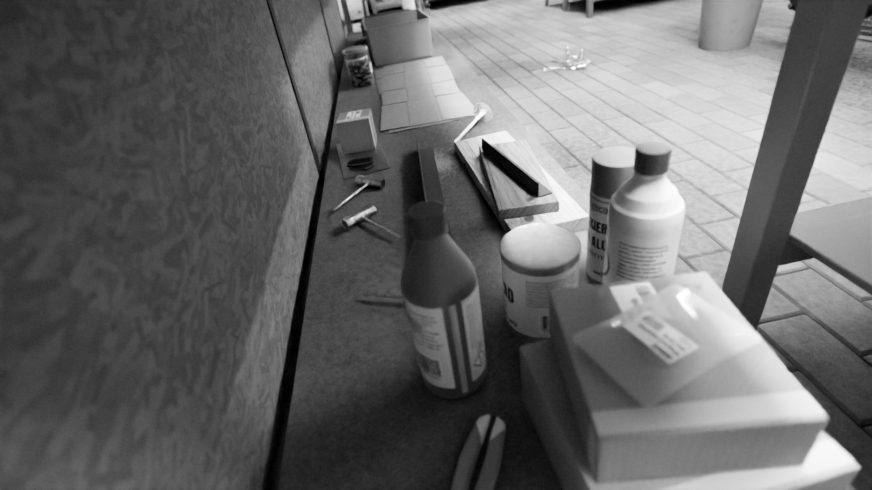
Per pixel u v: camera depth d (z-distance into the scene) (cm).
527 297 57.6
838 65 48.5
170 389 38.6
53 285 28.5
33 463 24.9
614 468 35.0
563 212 81.7
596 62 224.8
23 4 30.6
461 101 150.3
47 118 30.7
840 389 66.1
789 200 57.5
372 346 65.3
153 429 35.4
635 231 51.7
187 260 45.7
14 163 27.4
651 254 52.5
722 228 101.2
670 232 51.1
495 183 90.0
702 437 32.9
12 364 24.8
